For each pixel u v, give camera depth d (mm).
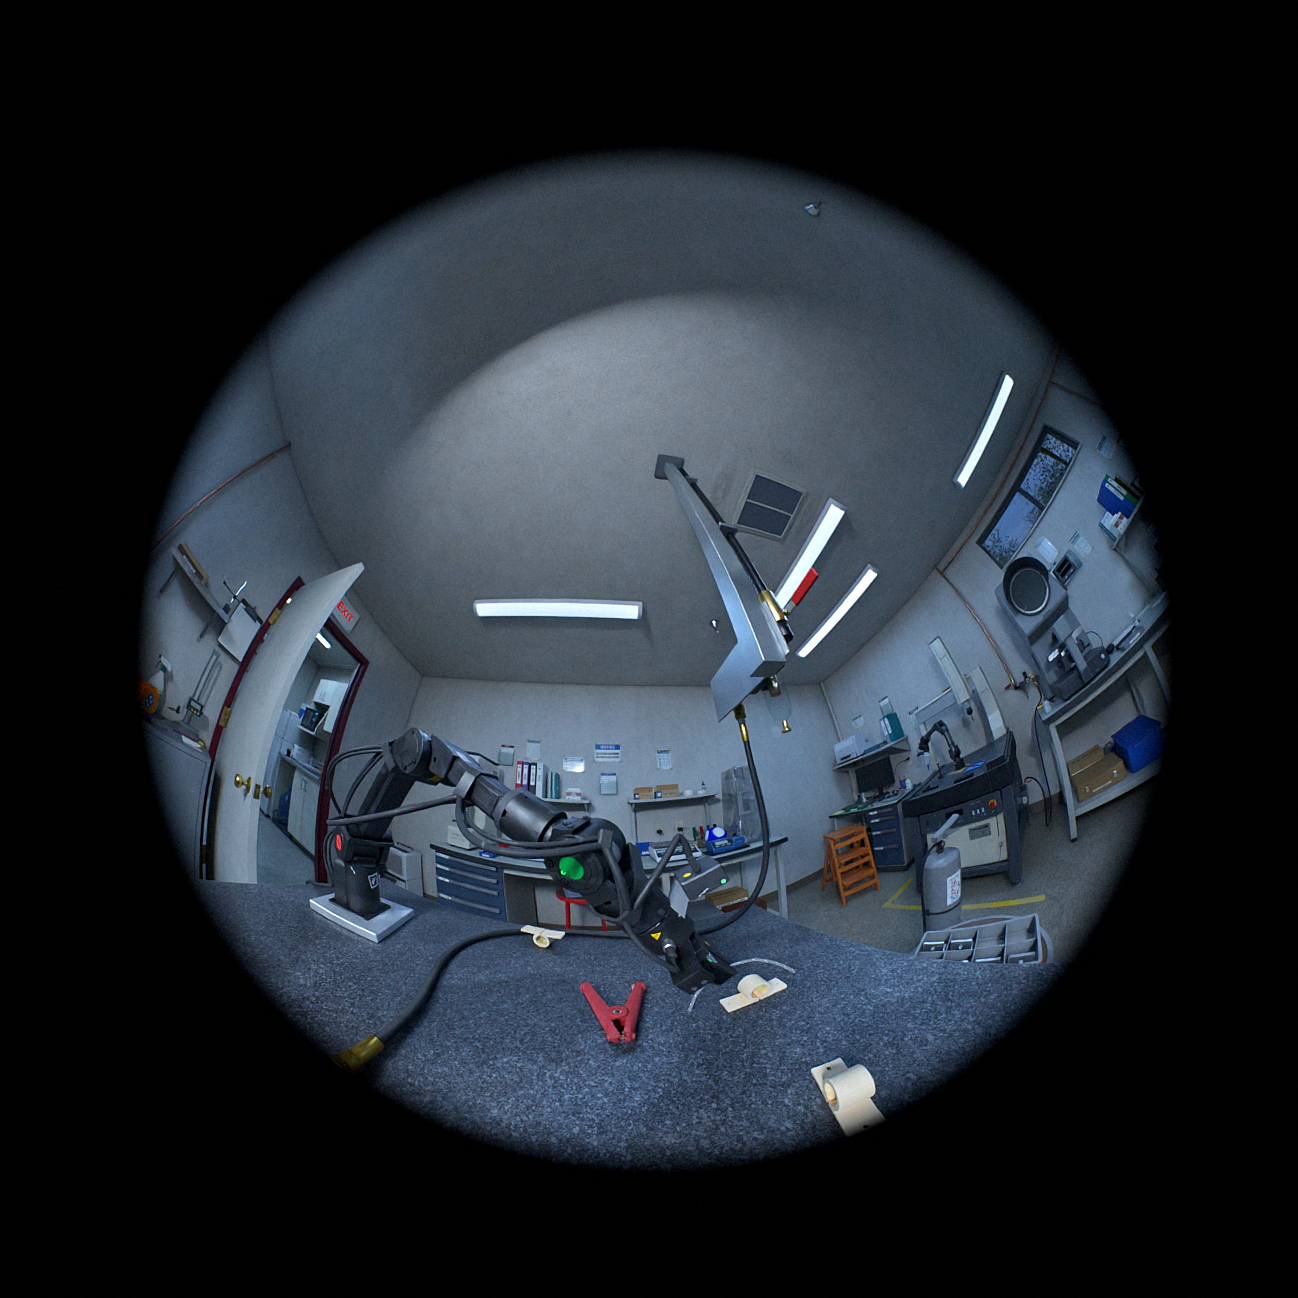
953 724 1137
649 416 726
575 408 653
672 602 1717
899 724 1743
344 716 930
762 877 305
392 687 1628
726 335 373
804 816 2065
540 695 2416
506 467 813
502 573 1335
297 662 273
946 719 1227
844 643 2333
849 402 512
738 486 1029
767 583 1604
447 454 643
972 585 920
